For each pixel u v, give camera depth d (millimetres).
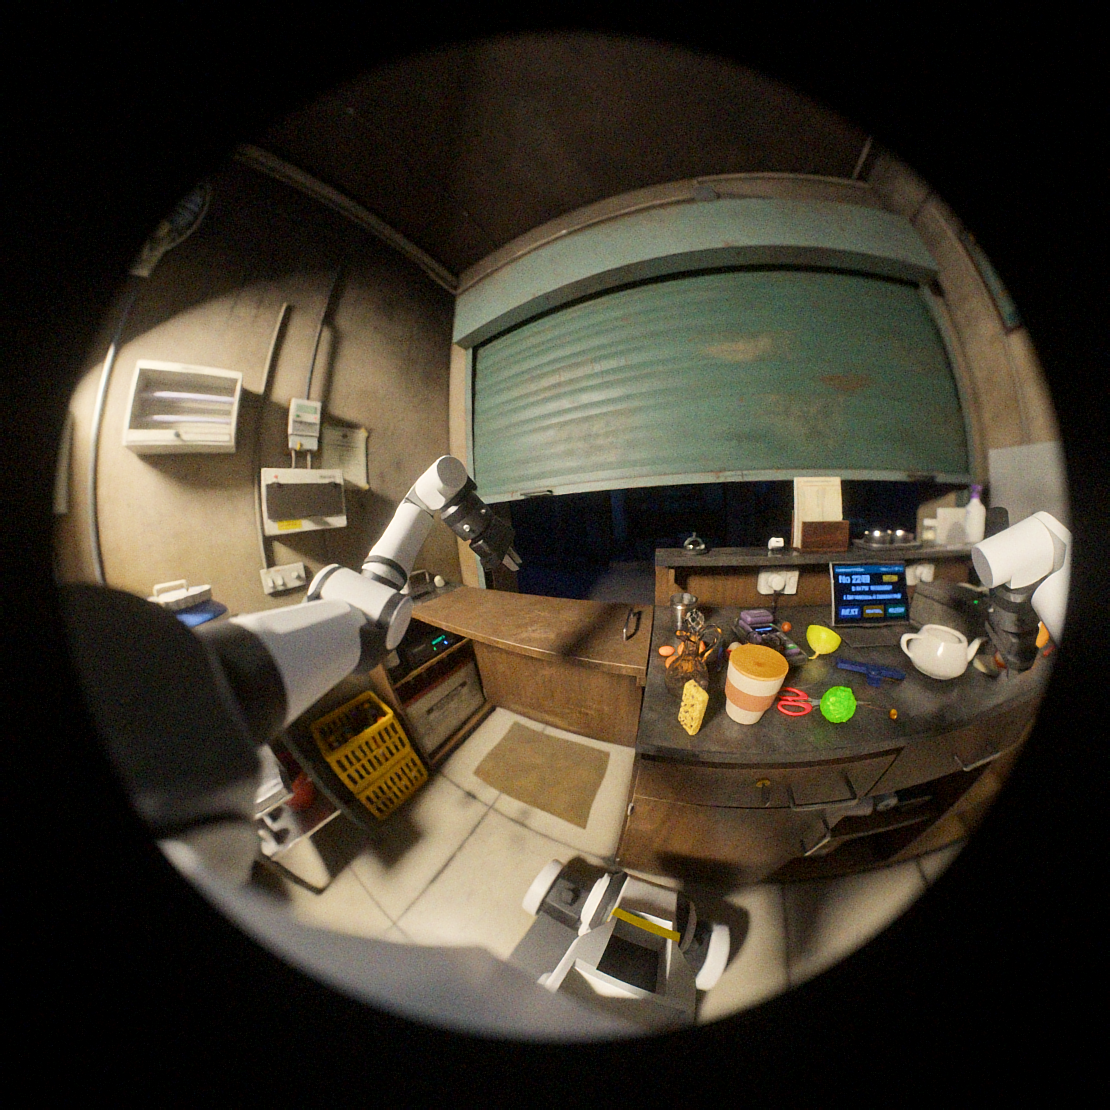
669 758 261
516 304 838
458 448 1337
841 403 468
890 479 402
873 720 132
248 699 53
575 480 971
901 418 341
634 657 482
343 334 646
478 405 1162
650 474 840
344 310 607
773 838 164
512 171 457
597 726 897
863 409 425
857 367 400
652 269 618
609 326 827
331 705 626
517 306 843
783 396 576
